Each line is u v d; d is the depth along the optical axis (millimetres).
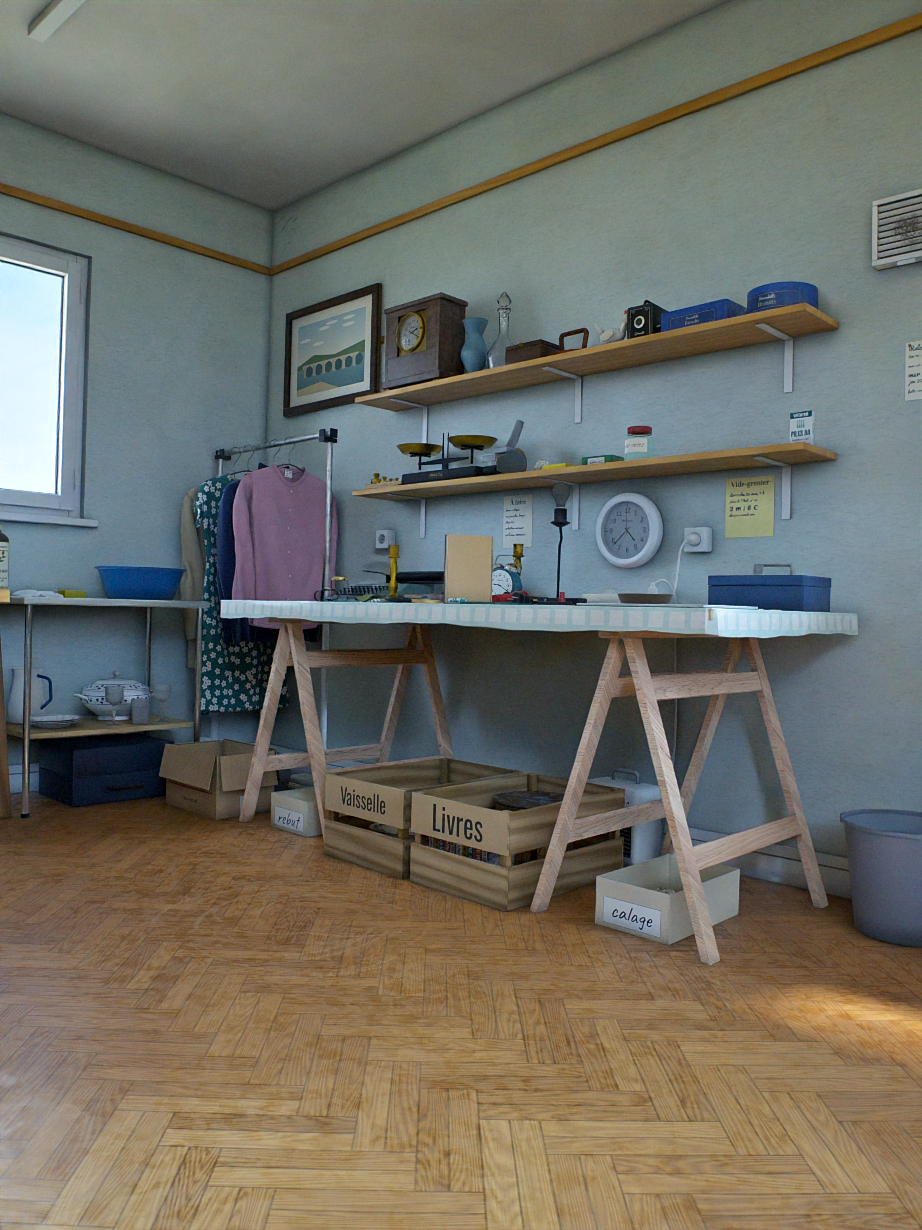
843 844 2479
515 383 3214
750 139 2690
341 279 3982
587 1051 1567
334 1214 1120
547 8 2802
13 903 2254
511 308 3317
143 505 3919
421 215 3627
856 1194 1174
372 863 2646
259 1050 1542
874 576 2435
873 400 2442
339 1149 1260
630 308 2764
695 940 2121
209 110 3438
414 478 3423
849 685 2476
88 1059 1489
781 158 2623
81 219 3700
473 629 3421
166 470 3990
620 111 3005
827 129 2531
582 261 3104
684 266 2837
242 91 3305
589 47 2996
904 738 2376
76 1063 1474
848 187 2491
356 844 2695
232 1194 1153
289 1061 1507
